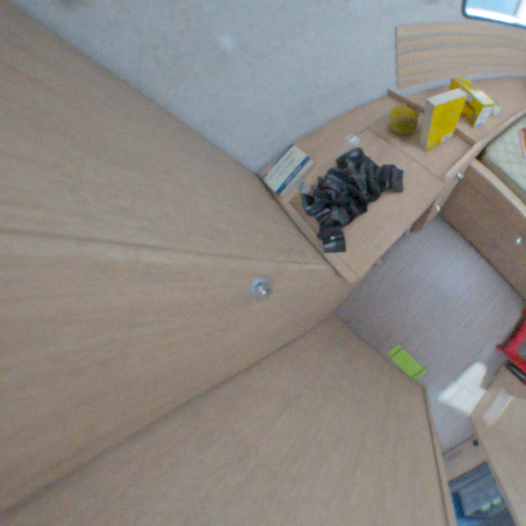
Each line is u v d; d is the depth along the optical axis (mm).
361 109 498
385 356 1130
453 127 422
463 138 472
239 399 235
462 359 1118
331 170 403
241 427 172
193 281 90
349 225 452
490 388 1049
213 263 109
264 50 151
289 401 365
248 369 342
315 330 828
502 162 512
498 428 694
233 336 200
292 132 446
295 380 463
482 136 530
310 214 427
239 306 181
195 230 102
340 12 148
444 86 564
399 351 1126
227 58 110
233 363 245
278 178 422
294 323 481
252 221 240
